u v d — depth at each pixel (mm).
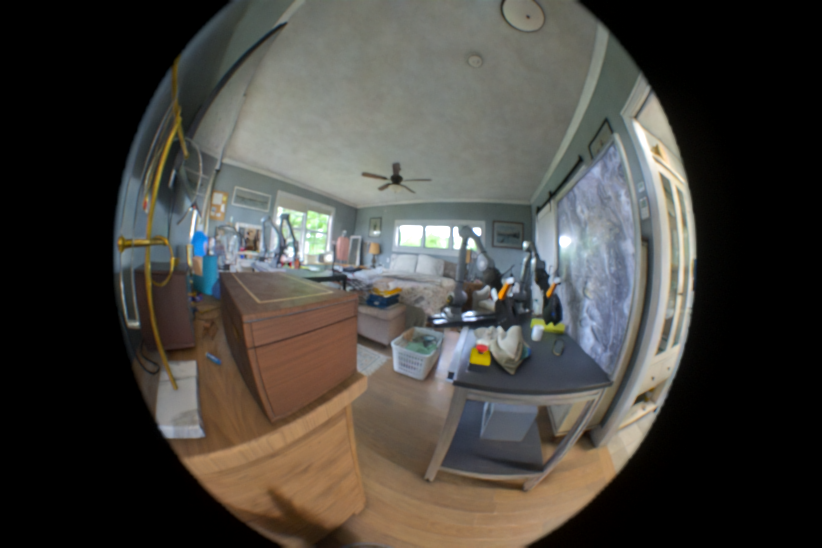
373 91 1264
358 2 300
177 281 106
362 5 333
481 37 526
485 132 1671
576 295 601
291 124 1578
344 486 188
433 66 925
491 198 3751
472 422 661
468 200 4055
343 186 4000
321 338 203
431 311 2225
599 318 359
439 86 1148
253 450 60
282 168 2773
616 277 283
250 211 2588
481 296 3147
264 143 1808
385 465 525
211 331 203
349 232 5546
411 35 631
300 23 333
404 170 3060
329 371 212
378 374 1440
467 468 369
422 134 1960
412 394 1199
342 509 141
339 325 237
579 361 356
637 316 248
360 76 1055
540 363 439
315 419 158
